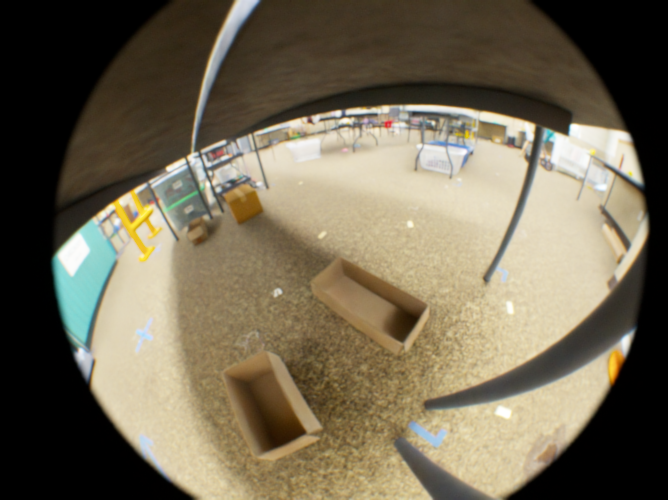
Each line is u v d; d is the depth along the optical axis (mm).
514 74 87
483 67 102
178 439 191
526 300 554
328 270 739
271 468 222
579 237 734
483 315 570
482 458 173
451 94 241
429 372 458
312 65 134
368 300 716
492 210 1154
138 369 355
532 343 404
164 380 375
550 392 224
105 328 444
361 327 550
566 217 965
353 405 409
